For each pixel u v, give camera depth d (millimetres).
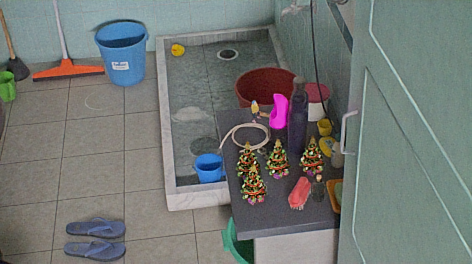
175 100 3720
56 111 3746
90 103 3790
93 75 3991
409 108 1425
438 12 1220
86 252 2933
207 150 3389
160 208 3143
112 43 3953
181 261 2897
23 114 3737
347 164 1981
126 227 3060
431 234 1395
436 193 1332
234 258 2898
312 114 2697
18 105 3803
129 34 3951
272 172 2443
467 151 1176
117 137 3552
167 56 4060
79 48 4110
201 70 3933
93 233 3016
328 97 2678
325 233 2344
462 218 1233
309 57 3186
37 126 3650
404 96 1445
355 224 1980
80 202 3194
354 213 1968
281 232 2307
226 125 2723
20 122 3683
